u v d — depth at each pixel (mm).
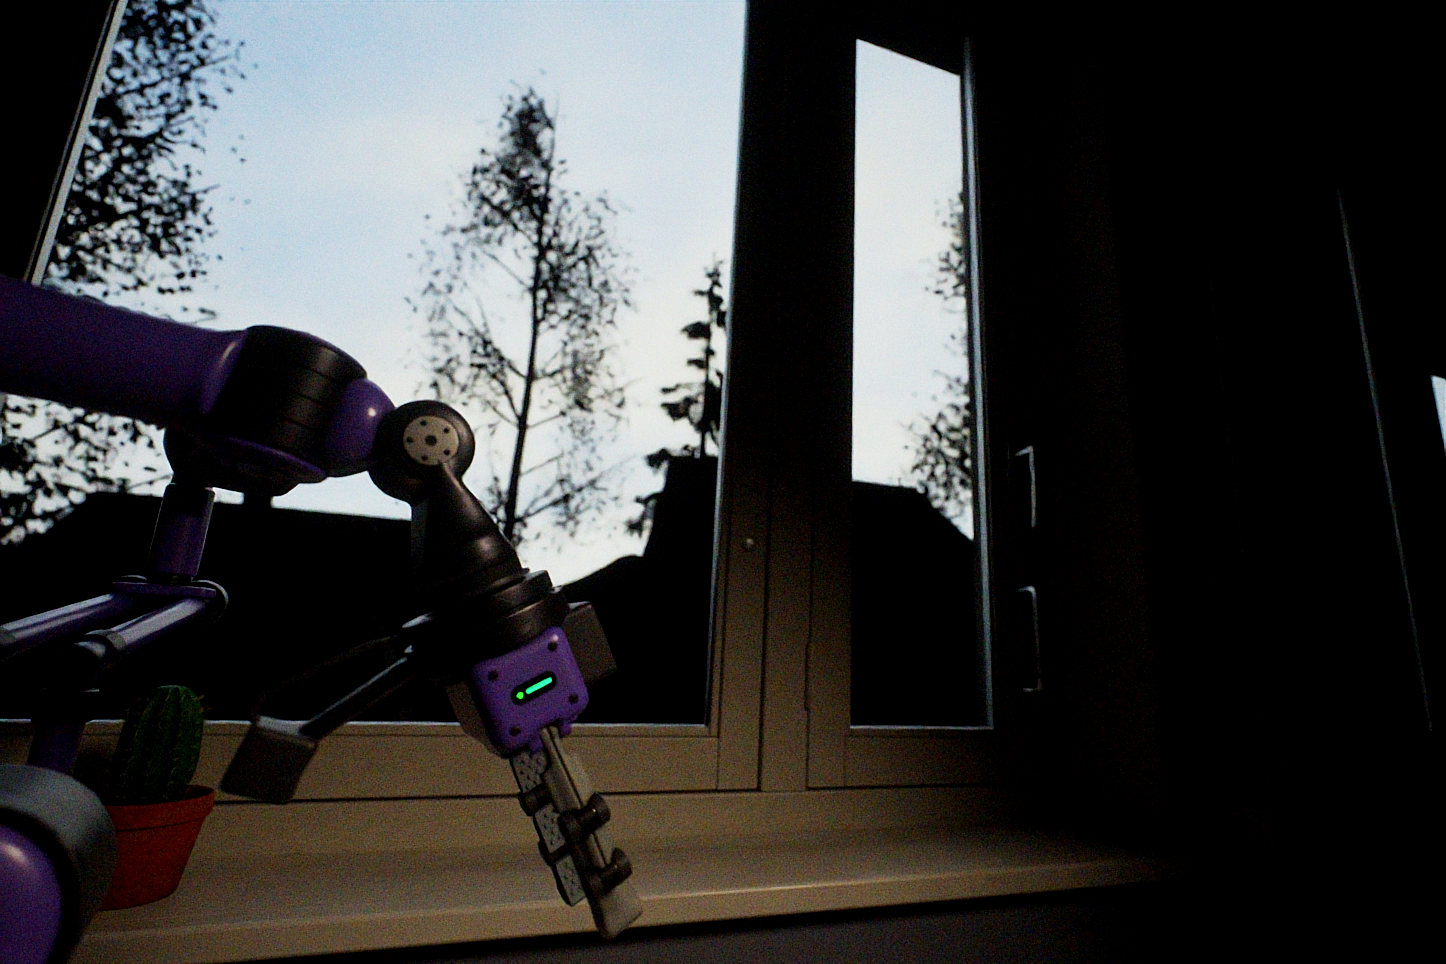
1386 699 1035
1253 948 858
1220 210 1138
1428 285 1234
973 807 935
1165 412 997
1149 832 873
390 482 293
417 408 287
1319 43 1386
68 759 345
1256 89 1247
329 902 559
